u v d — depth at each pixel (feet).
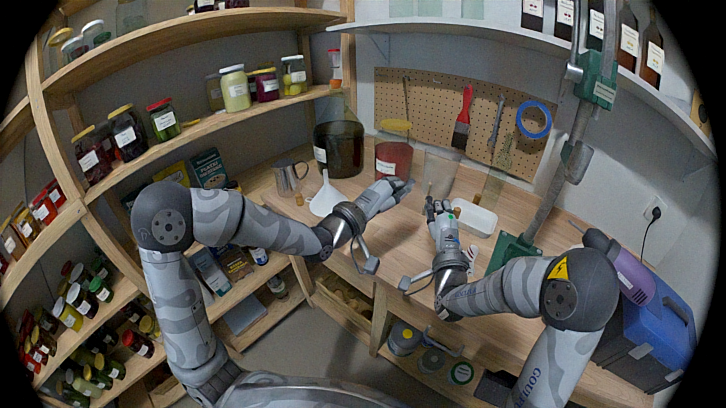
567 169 0.840
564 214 1.712
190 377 0.483
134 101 1.480
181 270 0.491
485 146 2.090
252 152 3.242
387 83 2.463
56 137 0.464
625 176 1.017
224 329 3.413
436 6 1.520
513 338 1.038
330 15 1.906
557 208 1.756
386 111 2.719
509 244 1.486
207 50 1.900
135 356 1.680
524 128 1.559
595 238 0.697
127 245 1.918
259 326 3.545
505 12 1.136
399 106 2.551
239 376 0.666
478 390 2.307
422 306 1.345
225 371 0.644
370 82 2.661
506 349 0.993
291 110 3.445
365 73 2.622
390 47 2.173
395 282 1.474
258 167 3.282
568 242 1.602
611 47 0.306
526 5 0.786
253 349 3.445
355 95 2.877
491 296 0.612
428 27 1.470
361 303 3.714
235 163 3.083
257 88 1.990
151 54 1.276
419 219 1.976
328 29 1.865
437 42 1.799
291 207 2.165
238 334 3.283
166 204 0.435
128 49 0.788
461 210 2.040
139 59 1.199
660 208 0.683
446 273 1.024
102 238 1.053
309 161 3.332
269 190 2.430
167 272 0.455
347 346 3.592
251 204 0.700
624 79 0.500
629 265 0.489
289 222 0.855
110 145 1.274
